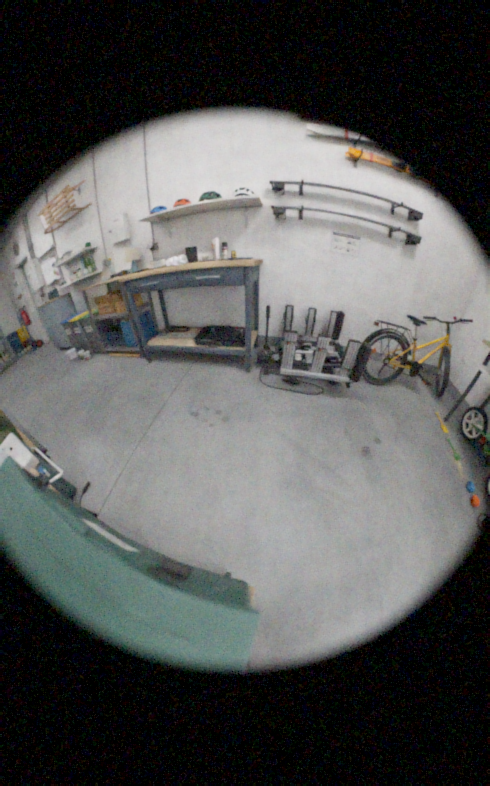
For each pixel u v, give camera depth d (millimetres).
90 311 1635
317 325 1660
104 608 80
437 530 465
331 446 1000
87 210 1122
